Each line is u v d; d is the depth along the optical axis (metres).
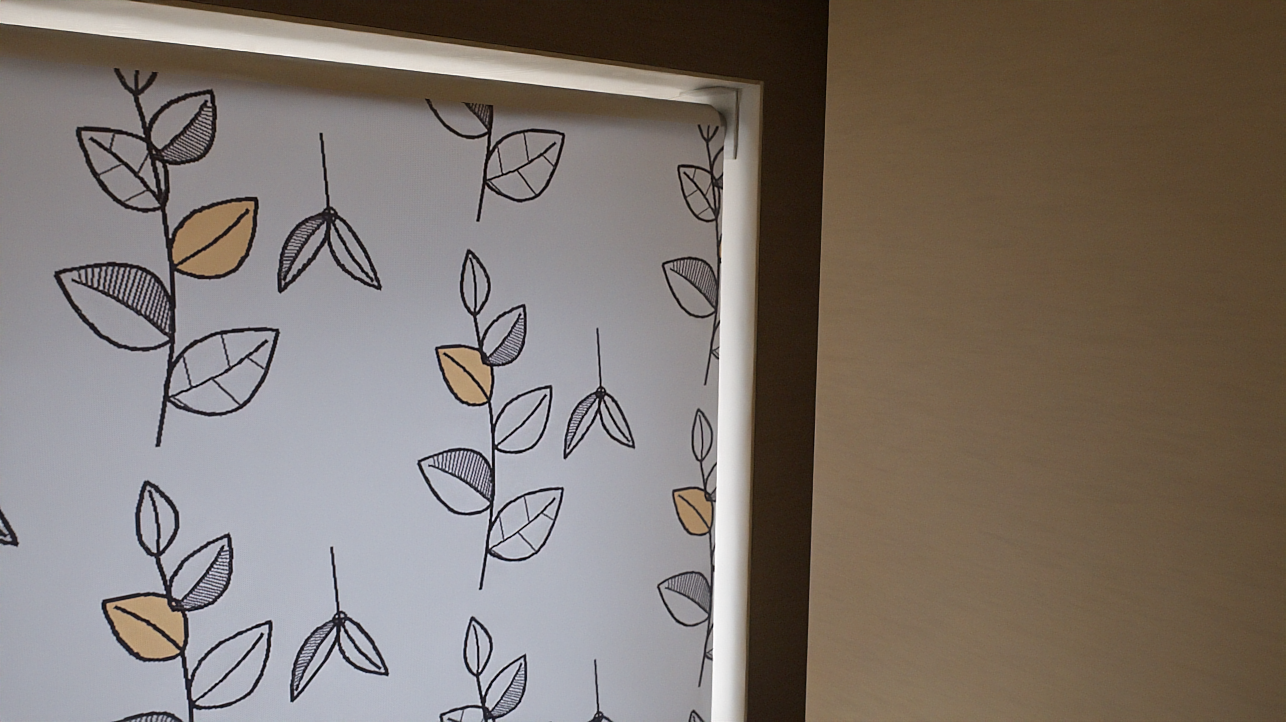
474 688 0.766
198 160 0.606
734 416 0.895
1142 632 0.585
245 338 0.634
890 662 0.725
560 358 0.783
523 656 0.791
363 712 0.711
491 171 0.730
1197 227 0.548
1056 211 0.607
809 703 0.787
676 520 0.872
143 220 0.590
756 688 0.917
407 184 0.691
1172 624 0.572
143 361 0.598
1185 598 0.566
